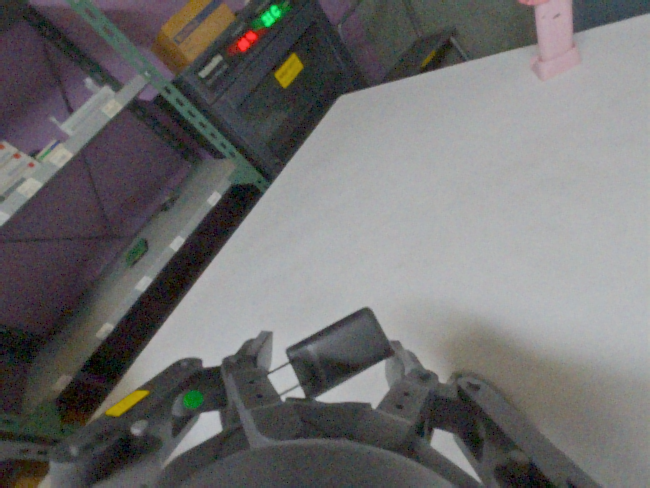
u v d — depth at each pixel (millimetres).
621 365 251
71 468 70
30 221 986
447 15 1402
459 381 122
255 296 603
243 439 83
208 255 1387
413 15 1415
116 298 845
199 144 1222
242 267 698
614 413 238
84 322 884
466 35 1428
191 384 118
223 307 647
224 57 838
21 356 1027
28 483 942
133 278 860
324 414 96
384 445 72
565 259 322
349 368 144
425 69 1694
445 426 119
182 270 1326
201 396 119
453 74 660
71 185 1033
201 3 836
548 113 448
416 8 1453
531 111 469
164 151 1191
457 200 451
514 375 289
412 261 434
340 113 890
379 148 658
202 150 1281
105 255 1135
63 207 1031
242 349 151
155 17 1090
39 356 944
